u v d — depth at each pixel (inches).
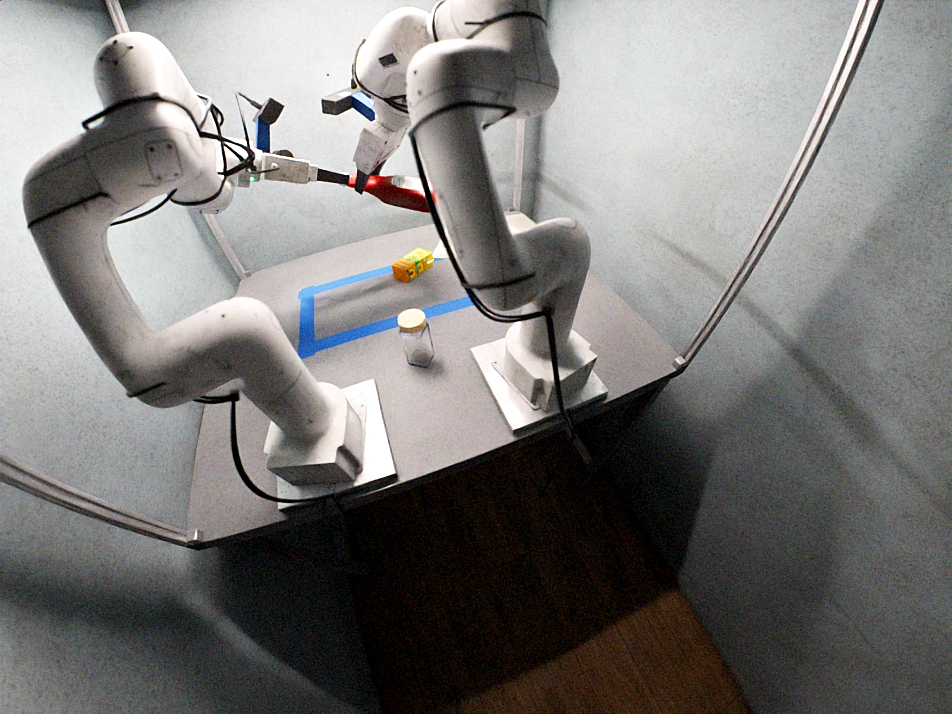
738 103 15.02
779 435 20.19
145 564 11.62
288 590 24.47
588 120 28.88
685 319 27.08
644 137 23.61
